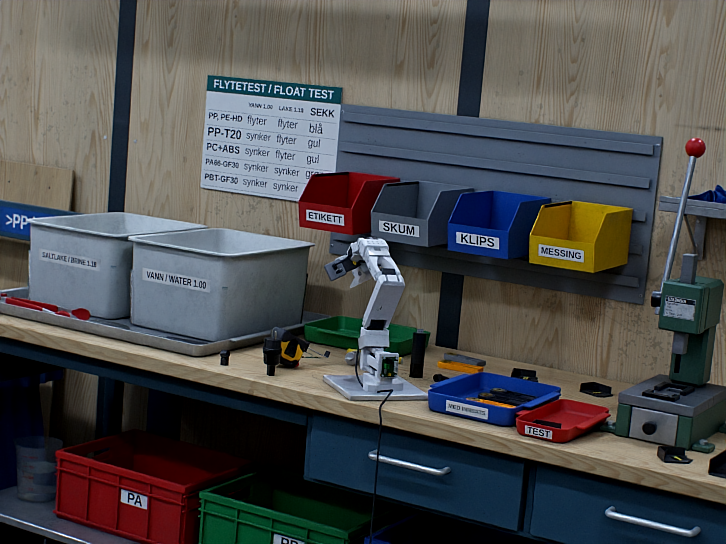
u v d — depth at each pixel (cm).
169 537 323.2
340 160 350.3
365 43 344.4
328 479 284.0
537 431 258.4
